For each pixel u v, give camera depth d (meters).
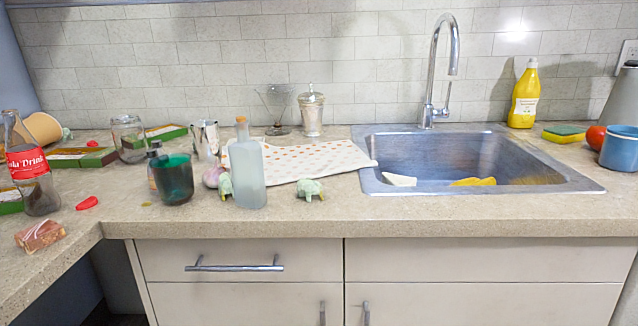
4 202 0.642
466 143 1.057
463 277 0.685
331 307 0.727
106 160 0.872
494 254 0.662
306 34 1.060
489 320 0.727
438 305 0.716
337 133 1.074
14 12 1.062
